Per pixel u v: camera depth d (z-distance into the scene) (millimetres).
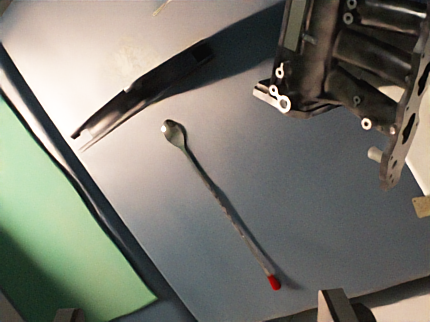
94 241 936
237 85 659
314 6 492
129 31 700
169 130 735
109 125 589
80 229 940
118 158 819
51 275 1062
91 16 719
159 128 751
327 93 542
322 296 160
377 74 514
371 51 506
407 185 609
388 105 524
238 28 622
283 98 525
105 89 767
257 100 655
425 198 601
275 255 755
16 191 987
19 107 881
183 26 657
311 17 497
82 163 871
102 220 905
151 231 859
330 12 493
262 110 658
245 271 798
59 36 764
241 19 615
